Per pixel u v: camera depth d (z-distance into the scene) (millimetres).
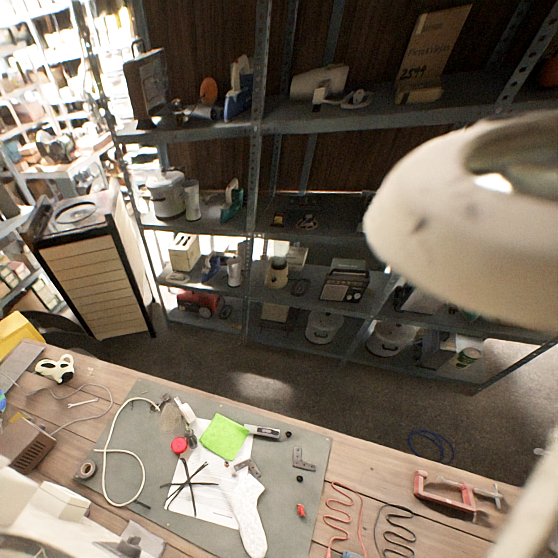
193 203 1414
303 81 996
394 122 860
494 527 552
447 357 1485
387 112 854
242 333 2004
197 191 1378
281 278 1606
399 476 631
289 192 1517
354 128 907
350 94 1003
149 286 2445
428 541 556
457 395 1628
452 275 127
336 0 953
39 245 1565
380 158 1245
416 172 151
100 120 2892
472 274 121
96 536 419
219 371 2016
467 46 930
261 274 1782
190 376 2033
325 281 1448
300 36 1058
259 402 1816
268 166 1449
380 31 976
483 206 121
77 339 1796
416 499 600
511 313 118
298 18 1026
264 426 751
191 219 1479
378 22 963
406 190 147
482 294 122
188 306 2163
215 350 2139
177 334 2309
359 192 1390
